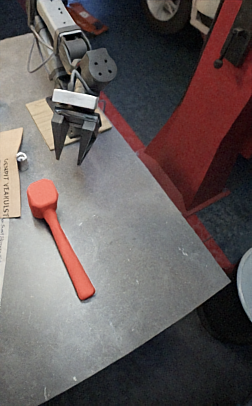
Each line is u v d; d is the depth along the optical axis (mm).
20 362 464
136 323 512
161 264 588
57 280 563
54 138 592
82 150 582
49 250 603
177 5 2177
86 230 635
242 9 870
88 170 741
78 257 595
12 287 550
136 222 650
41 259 590
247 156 1365
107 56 532
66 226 640
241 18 886
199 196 1536
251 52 936
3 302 530
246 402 918
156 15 2475
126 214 663
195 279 566
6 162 714
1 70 1008
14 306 526
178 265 586
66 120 603
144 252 605
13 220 645
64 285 557
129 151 785
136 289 554
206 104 1241
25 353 474
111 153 779
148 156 1846
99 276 570
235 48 954
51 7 659
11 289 547
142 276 571
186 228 642
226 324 1030
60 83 720
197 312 1255
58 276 568
